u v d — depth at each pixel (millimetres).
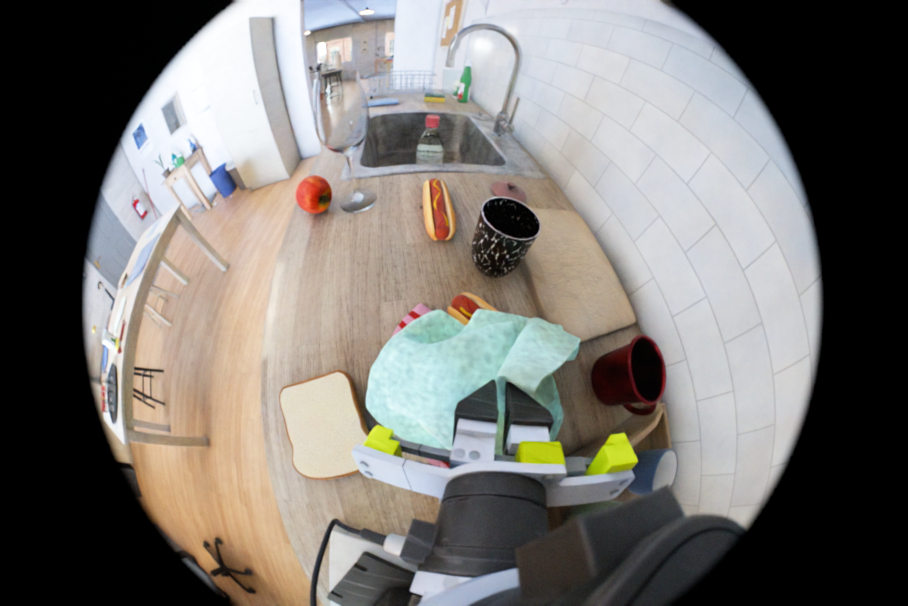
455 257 313
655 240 249
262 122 1024
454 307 250
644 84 136
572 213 386
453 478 84
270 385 198
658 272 254
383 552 123
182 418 590
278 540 472
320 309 252
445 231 297
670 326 239
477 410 119
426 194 329
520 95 471
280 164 1510
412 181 387
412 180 389
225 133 861
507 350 203
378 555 120
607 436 209
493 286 299
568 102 322
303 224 311
